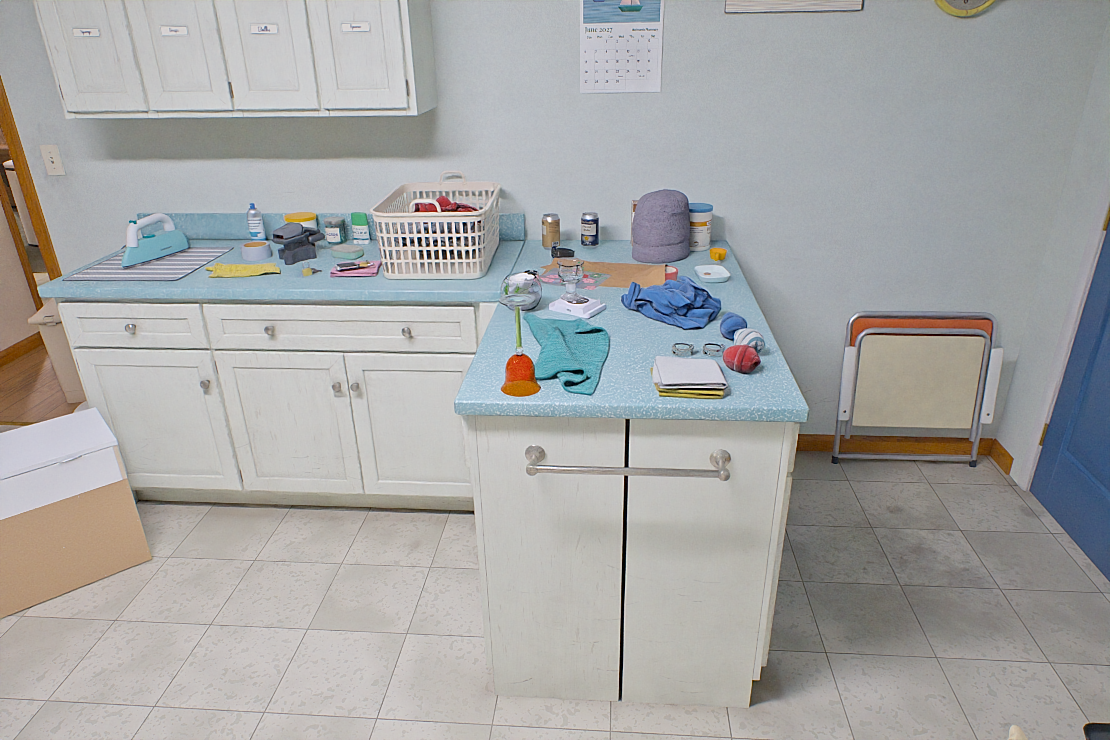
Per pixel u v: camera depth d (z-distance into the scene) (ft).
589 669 6.435
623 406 5.264
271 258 8.797
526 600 6.164
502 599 6.180
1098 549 7.995
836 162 8.756
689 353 5.978
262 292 7.771
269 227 9.521
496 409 5.352
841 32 8.180
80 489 7.726
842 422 10.172
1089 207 8.178
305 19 7.576
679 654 6.283
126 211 9.693
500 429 5.495
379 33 7.595
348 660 7.052
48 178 9.587
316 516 9.155
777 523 5.654
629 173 8.993
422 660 7.036
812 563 8.202
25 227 20.975
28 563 7.620
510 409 5.343
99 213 9.733
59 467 7.533
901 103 8.434
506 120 8.845
